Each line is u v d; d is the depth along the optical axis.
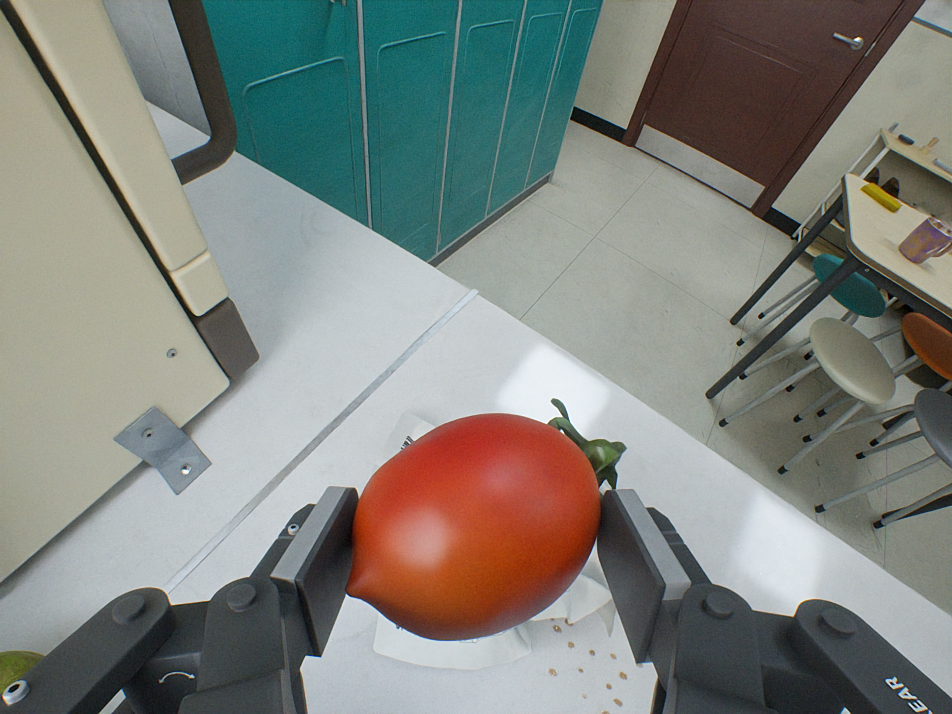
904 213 0.965
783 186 2.033
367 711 0.182
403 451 0.097
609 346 1.470
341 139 0.806
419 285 0.355
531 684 0.198
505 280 1.591
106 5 0.550
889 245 0.819
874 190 0.975
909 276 0.749
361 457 0.264
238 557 0.217
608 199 2.048
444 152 1.148
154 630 0.053
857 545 1.119
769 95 1.804
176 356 0.209
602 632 0.217
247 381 0.283
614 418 0.303
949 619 0.231
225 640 0.052
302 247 0.367
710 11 1.724
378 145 0.909
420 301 0.345
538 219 1.850
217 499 0.234
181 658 0.053
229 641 0.052
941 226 0.753
